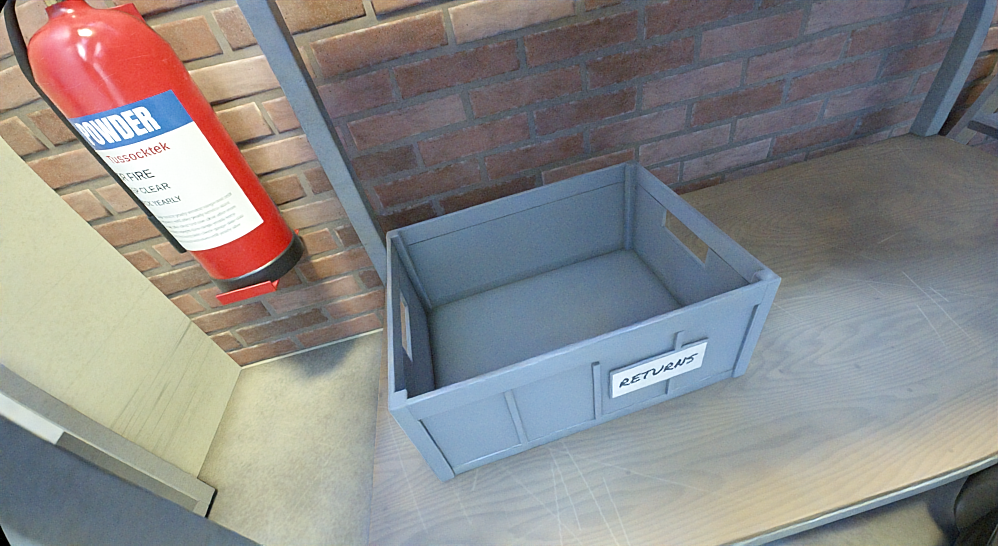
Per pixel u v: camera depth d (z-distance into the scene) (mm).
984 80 881
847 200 696
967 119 872
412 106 672
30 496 134
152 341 742
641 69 708
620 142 793
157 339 754
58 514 141
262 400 876
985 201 633
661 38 685
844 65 785
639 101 749
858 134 902
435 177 760
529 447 459
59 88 426
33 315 564
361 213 655
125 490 167
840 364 474
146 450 615
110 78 434
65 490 146
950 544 492
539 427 439
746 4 676
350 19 579
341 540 629
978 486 434
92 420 550
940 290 525
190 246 573
